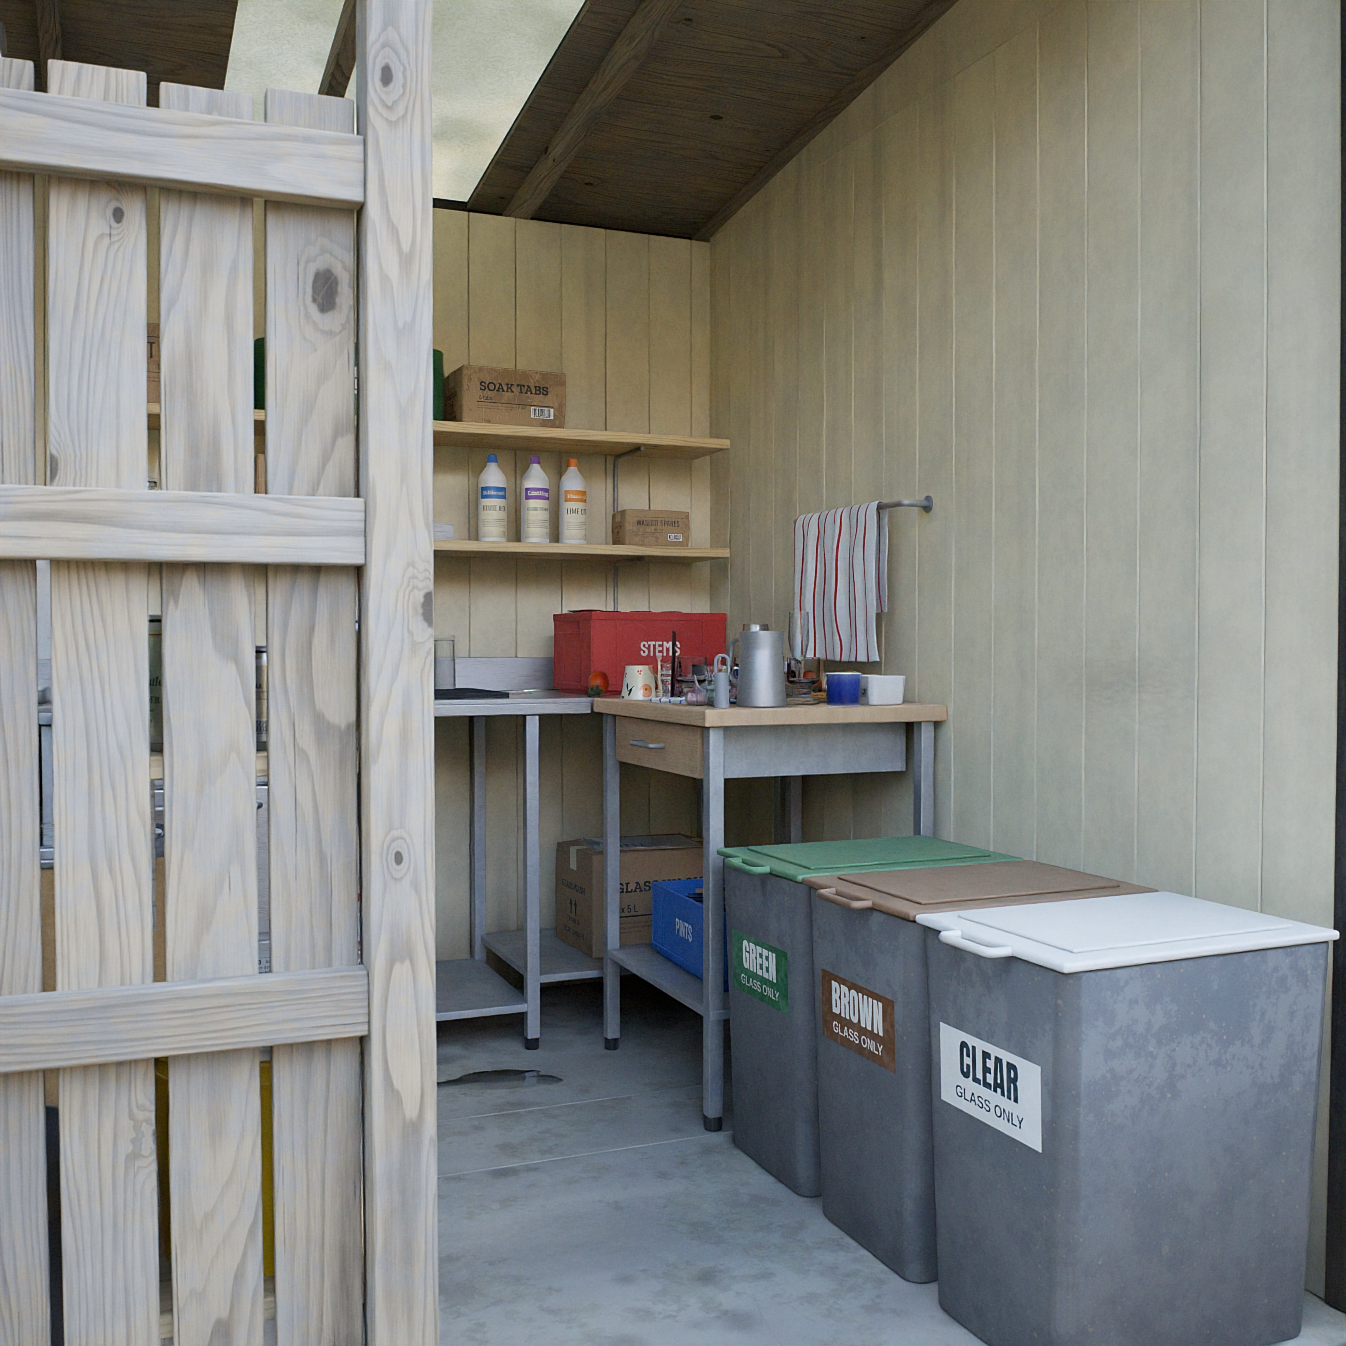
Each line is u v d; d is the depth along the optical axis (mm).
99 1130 1351
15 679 1311
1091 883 2320
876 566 3196
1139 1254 1842
